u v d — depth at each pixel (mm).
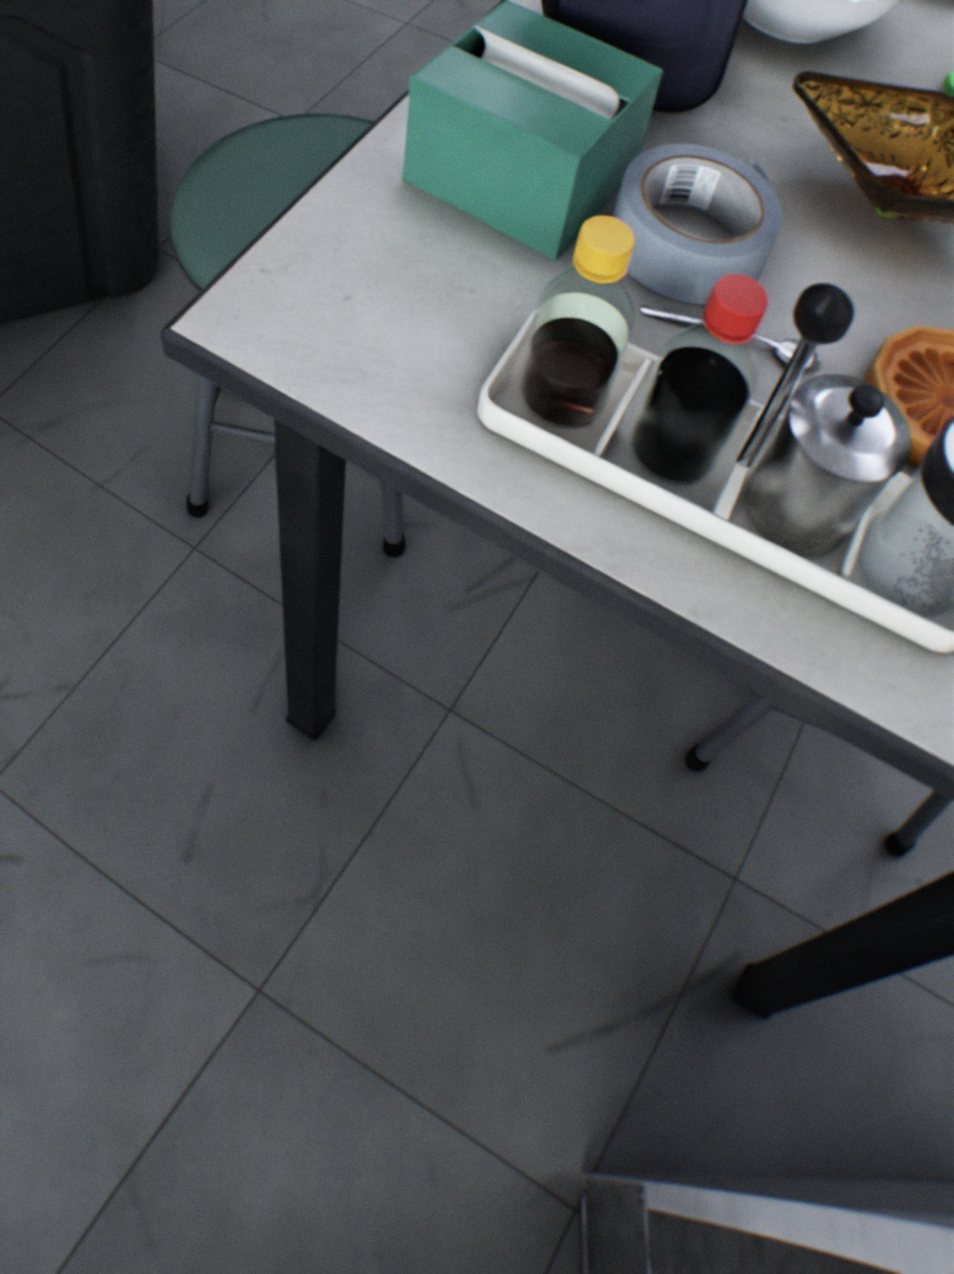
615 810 1201
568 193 669
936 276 710
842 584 535
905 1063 1005
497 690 1302
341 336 672
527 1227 924
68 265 1607
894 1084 993
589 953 1097
